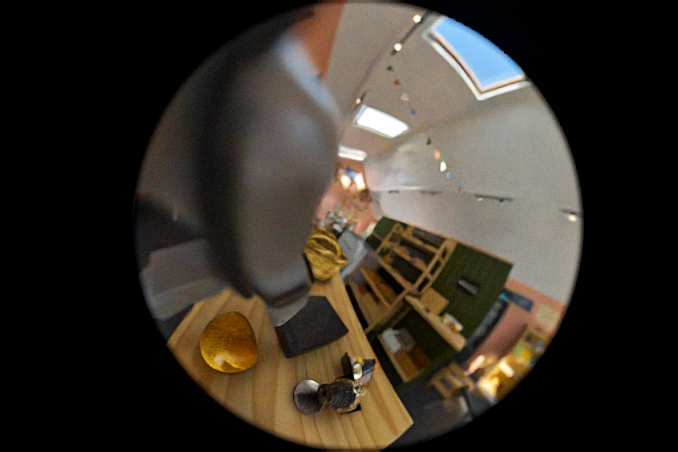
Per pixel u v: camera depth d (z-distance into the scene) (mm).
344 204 8284
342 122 3393
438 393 521
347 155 6915
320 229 683
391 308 1257
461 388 317
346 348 211
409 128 3290
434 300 1107
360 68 1279
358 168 8061
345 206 8222
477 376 815
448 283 1286
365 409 77
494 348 1017
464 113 1662
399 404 94
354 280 2344
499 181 1650
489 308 723
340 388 84
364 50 873
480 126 1524
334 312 279
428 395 500
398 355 816
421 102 1897
